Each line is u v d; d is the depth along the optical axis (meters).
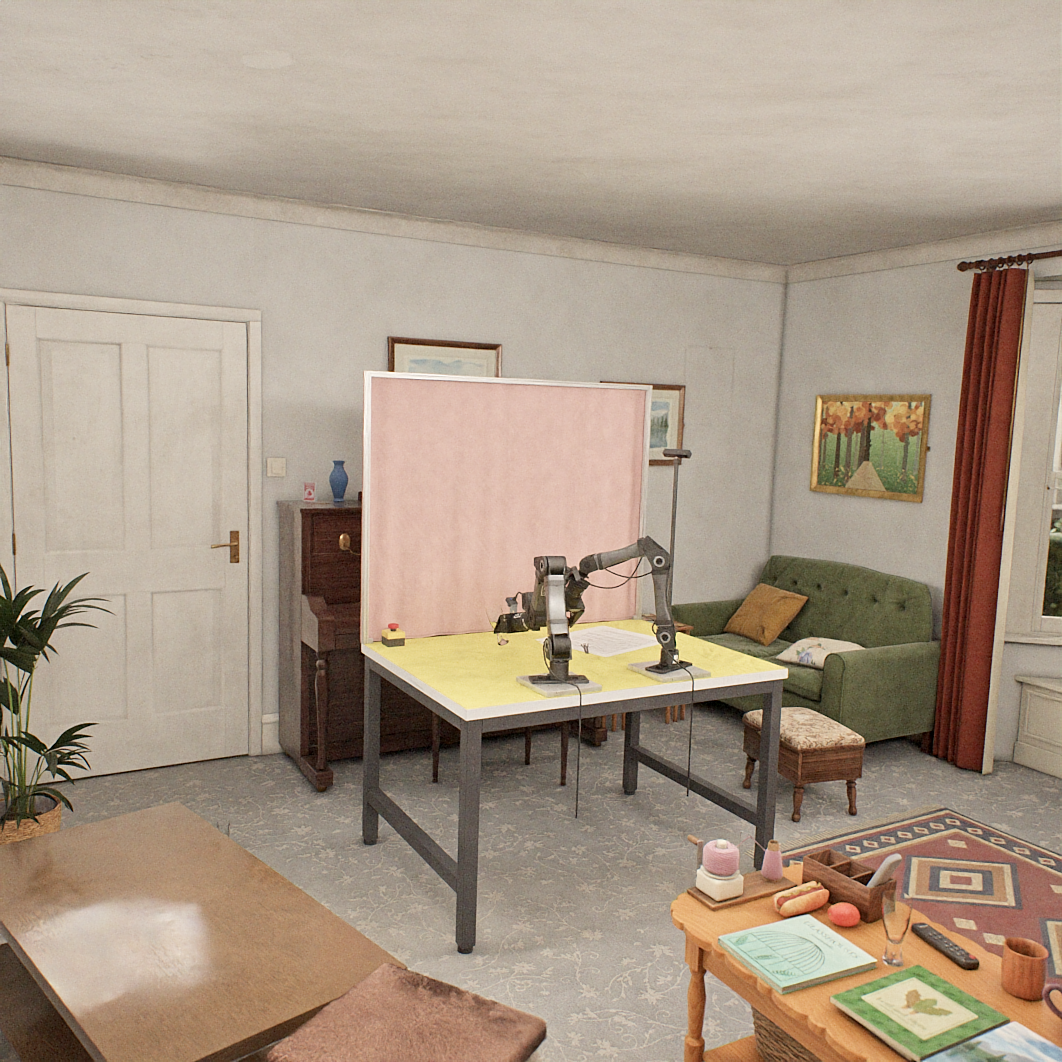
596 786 4.488
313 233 4.599
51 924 2.338
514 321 5.160
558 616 3.243
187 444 4.446
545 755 4.873
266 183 4.182
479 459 3.917
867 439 5.513
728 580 6.094
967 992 2.076
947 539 5.094
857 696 4.729
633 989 2.918
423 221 4.791
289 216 4.524
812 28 2.373
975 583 4.756
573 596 3.491
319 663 4.239
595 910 3.369
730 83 2.766
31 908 2.409
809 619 5.605
